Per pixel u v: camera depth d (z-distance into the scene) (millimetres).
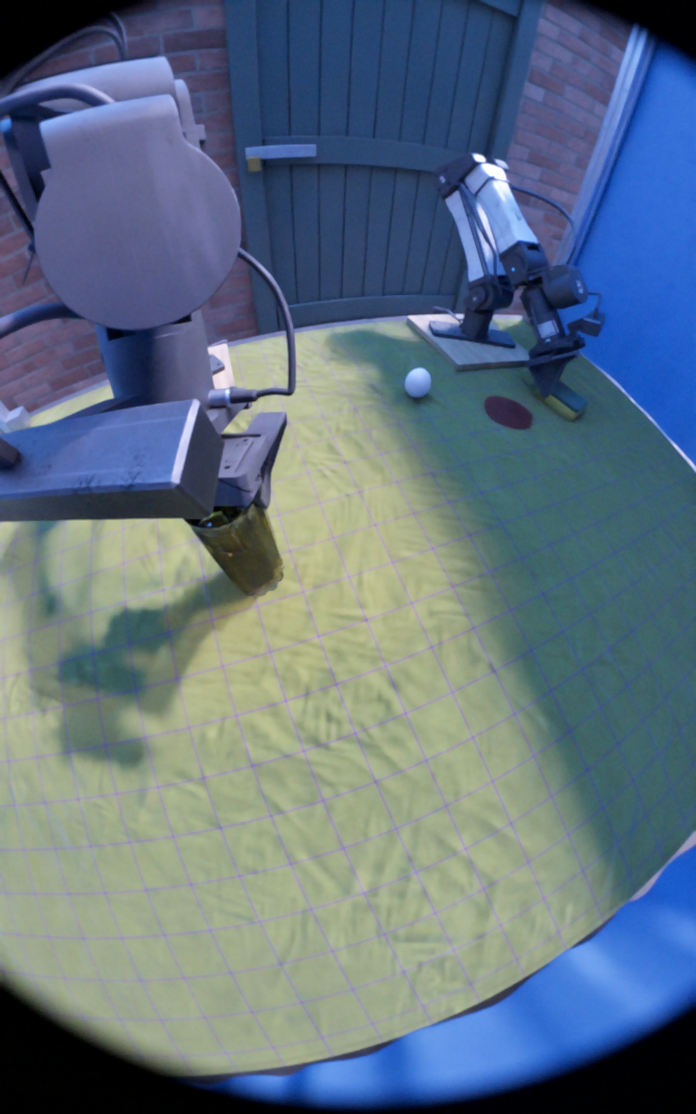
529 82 599
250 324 1396
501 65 529
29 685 273
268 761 275
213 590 359
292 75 514
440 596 373
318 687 316
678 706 302
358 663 331
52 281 51
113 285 61
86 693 282
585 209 481
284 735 289
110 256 56
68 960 117
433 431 507
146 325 73
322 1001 142
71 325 994
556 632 355
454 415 532
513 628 357
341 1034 119
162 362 129
